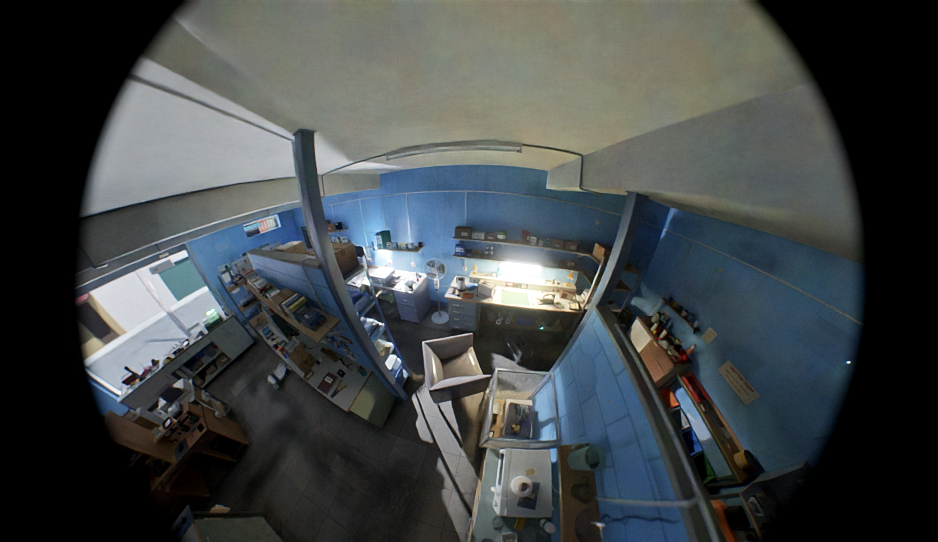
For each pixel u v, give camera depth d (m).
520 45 0.170
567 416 0.822
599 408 0.566
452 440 1.370
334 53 0.124
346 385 1.114
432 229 2.805
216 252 1.304
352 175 1.858
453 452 1.241
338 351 1.413
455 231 2.497
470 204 2.477
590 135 0.575
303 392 1.427
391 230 2.962
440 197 2.501
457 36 0.155
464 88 0.374
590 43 0.113
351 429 1.248
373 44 0.139
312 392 1.485
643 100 0.196
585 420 0.628
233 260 1.743
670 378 1.175
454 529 0.518
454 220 2.655
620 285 2.100
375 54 0.169
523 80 0.303
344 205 2.861
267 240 2.652
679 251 1.464
